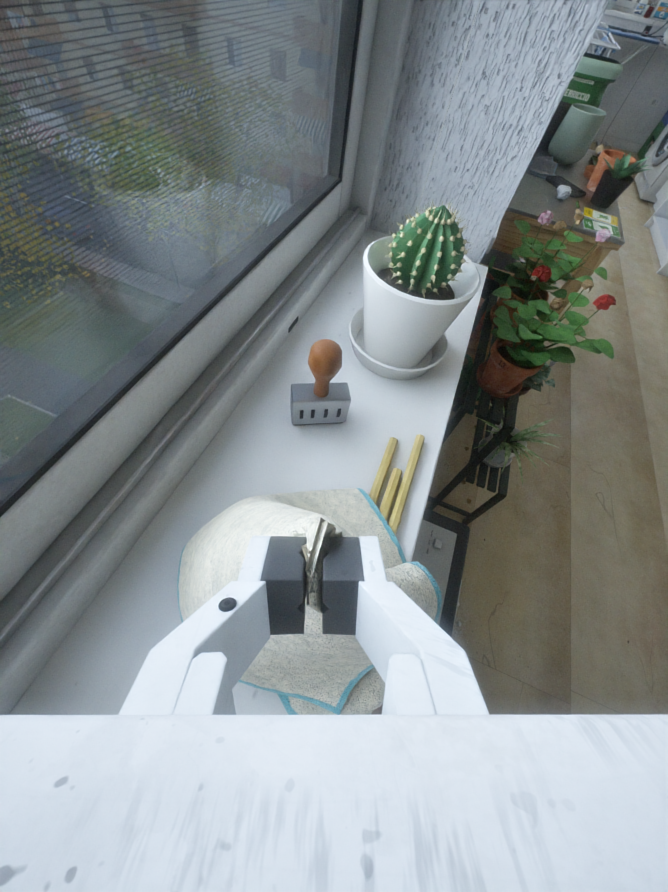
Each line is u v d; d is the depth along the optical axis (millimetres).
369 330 348
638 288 2533
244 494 280
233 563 136
